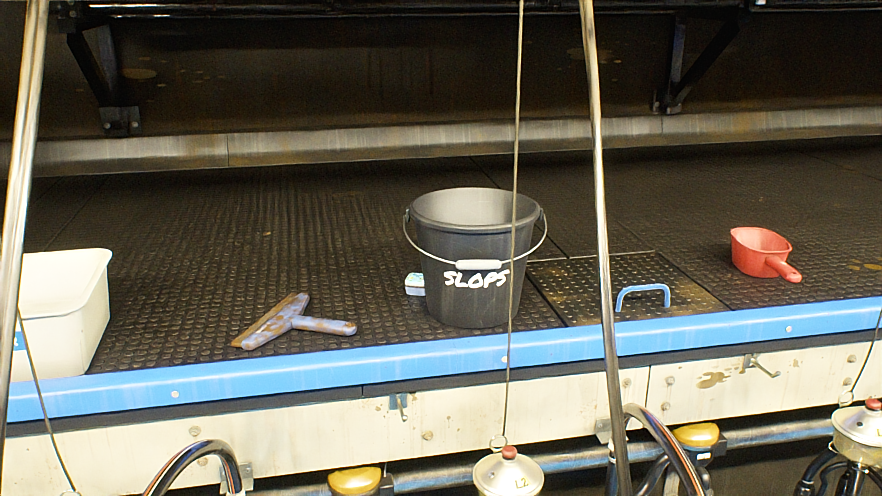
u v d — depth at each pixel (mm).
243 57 2761
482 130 3017
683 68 3142
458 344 1367
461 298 1490
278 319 1517
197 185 2559
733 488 1998
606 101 3123
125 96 2725
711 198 2402
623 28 3025
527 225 1448
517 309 1578
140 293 1695
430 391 1395
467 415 1432
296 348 1445
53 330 1286
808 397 1598
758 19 3133
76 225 2154
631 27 3030
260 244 2000
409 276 1690
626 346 1421
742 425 1751
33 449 1270
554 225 2148
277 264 1863
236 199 2399
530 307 1621
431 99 2965
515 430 1468
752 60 3194
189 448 1103
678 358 1474
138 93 2730
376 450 1417
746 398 1563
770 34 3169
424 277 1552
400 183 2579
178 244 2001
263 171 2739
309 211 2277
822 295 1679
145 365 1383
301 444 1377
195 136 2800
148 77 2717
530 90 3037
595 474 1879
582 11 1078
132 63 2690
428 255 1444
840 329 1517
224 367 1288
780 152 3016
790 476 2027
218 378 1269
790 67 3244
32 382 1242
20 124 894
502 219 1648
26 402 1212
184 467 1065
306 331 1514
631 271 1816
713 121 3218
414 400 1394
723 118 3227
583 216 2227
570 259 1892
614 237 2049
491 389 1422
